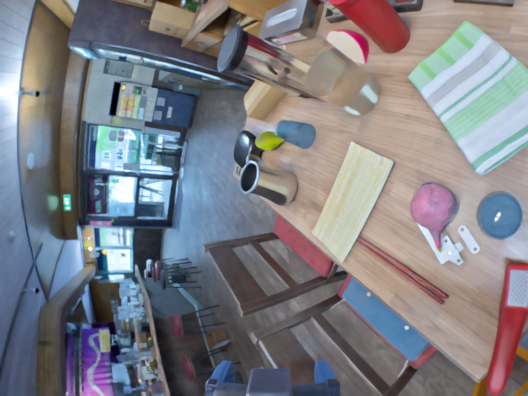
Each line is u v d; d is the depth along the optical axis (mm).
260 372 144
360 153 442
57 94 2470
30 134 1846
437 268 307
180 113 3950
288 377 136
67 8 1437
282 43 682
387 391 437
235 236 2398
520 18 160
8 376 943
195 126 3974
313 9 520
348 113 480
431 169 327
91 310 5771
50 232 2771
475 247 258
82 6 965
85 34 1073
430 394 691
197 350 2538
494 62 209
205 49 1434
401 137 375
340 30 431
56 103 2513
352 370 1090
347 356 551
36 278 2078
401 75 366
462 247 273
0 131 1211
